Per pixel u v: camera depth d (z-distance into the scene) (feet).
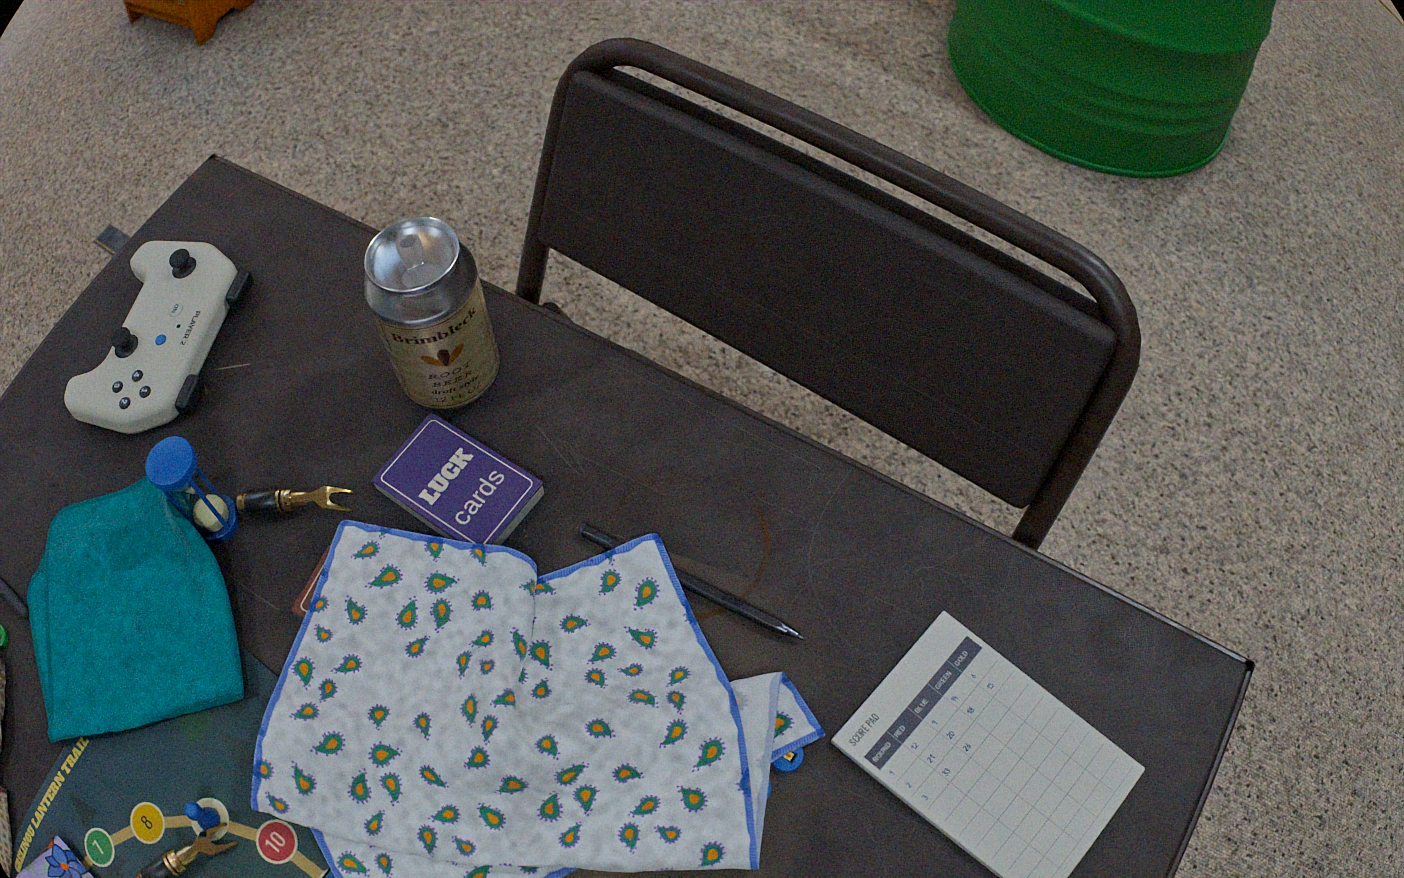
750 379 5.023
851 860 1.731
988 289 2.158
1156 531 4.620
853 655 1.920
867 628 1.946
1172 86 5.123
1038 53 5.337
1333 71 6.520
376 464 2.117
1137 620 1.945
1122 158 5.646
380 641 1.869
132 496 2.051
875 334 2.346
